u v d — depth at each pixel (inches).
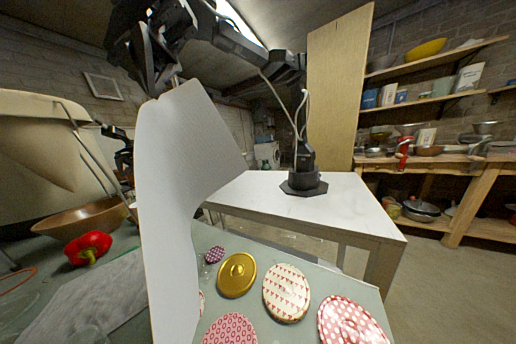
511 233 37.85
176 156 8.14
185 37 6.97
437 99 41.47
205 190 11.61
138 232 16.63
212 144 9.77
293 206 15.87
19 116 10.76
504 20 37.08
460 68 43.07
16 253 15.52
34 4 30.85
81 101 42.68
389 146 42.40
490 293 30.90
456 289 32.38
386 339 5.79
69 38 40.12
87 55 43.18
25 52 34.48
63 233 13.66
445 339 25.36
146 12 6.33
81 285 10.31
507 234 37.71
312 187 19.00
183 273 5.98
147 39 5.79
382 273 11.14
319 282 8.63
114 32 6.77
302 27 47.39
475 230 40.25
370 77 47.80
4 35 32.17
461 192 52.74
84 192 21.32
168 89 64.44
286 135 191.18
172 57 7.03
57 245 16.06
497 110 42.42
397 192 53.33
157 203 5.64
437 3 40.70
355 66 37.62
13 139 11.31
